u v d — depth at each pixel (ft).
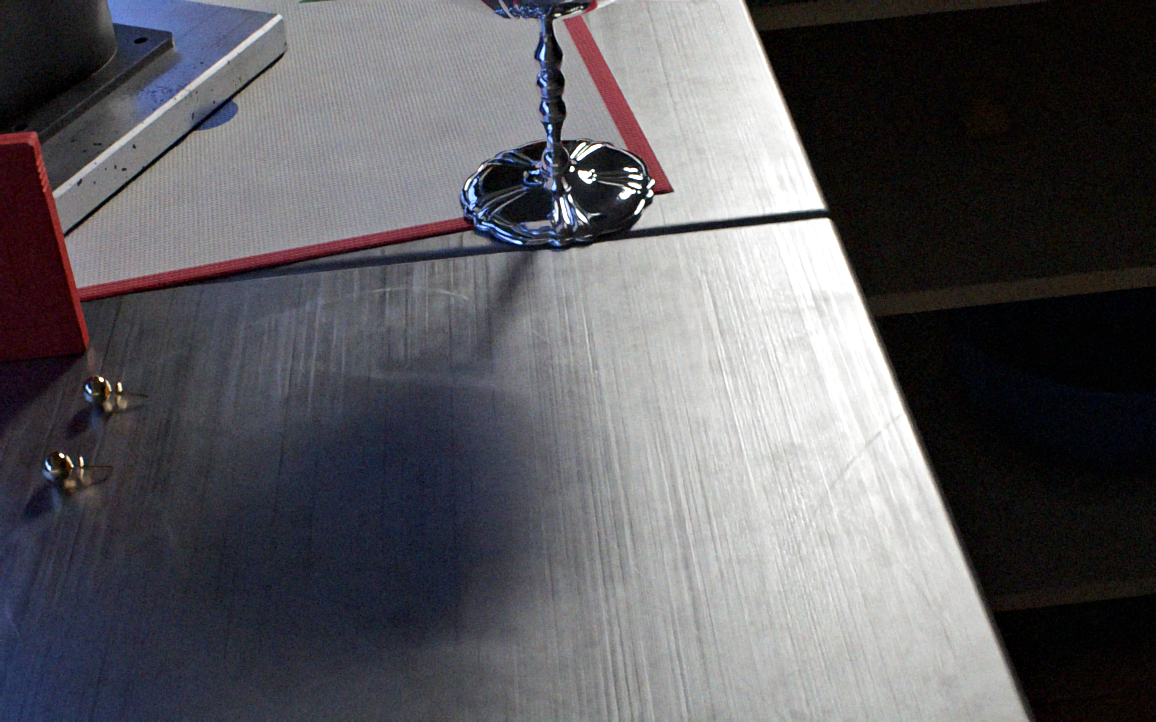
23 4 1.807
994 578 5.049
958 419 5.698
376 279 1.624
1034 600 5.008
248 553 1.304
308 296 1.608
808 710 1.129
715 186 1.726
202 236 1.716
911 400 5.805
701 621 1.206
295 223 1.724
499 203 1.698
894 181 4.853
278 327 1.567
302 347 1.536
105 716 1.172
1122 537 5.157
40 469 1.413
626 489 1.335
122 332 1.579
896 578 1.228
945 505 1.294
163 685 1.193
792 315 1.521
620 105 1.892
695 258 1.613
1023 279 4.384
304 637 1.223
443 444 1.401
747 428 1.388
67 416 1.473
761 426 1.389
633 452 1.373
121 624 1.248
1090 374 5.831
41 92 1.856
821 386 1.429
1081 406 5.139
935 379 5.895
